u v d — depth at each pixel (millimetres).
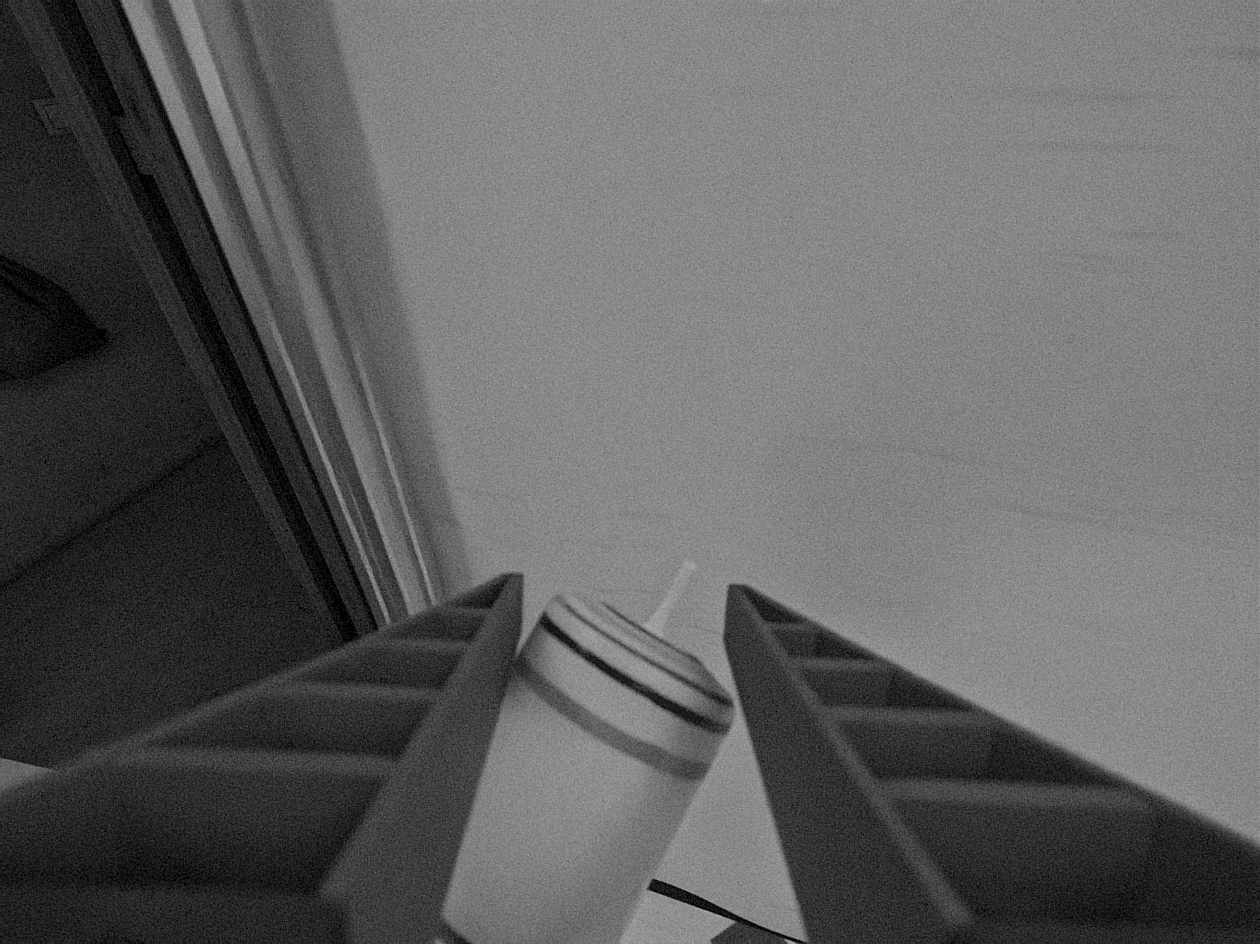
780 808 78
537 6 118
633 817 91
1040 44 101
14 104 1591
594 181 136
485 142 136
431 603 236
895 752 69
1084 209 112
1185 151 103
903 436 149
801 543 179
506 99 129
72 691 1449
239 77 126
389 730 68
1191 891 53
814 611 193
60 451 1820
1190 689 165
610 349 160
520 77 126
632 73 122
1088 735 184
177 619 1619
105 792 54
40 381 1744
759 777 260
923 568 169
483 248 151
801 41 112
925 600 175
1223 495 131
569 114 129
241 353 804
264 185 136
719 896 346
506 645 102
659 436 174
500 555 220
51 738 1354
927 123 112
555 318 158
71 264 1770
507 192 141
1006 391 135
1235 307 112
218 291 751
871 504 163
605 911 91
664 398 166
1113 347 123
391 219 156
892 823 51
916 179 118
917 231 123
